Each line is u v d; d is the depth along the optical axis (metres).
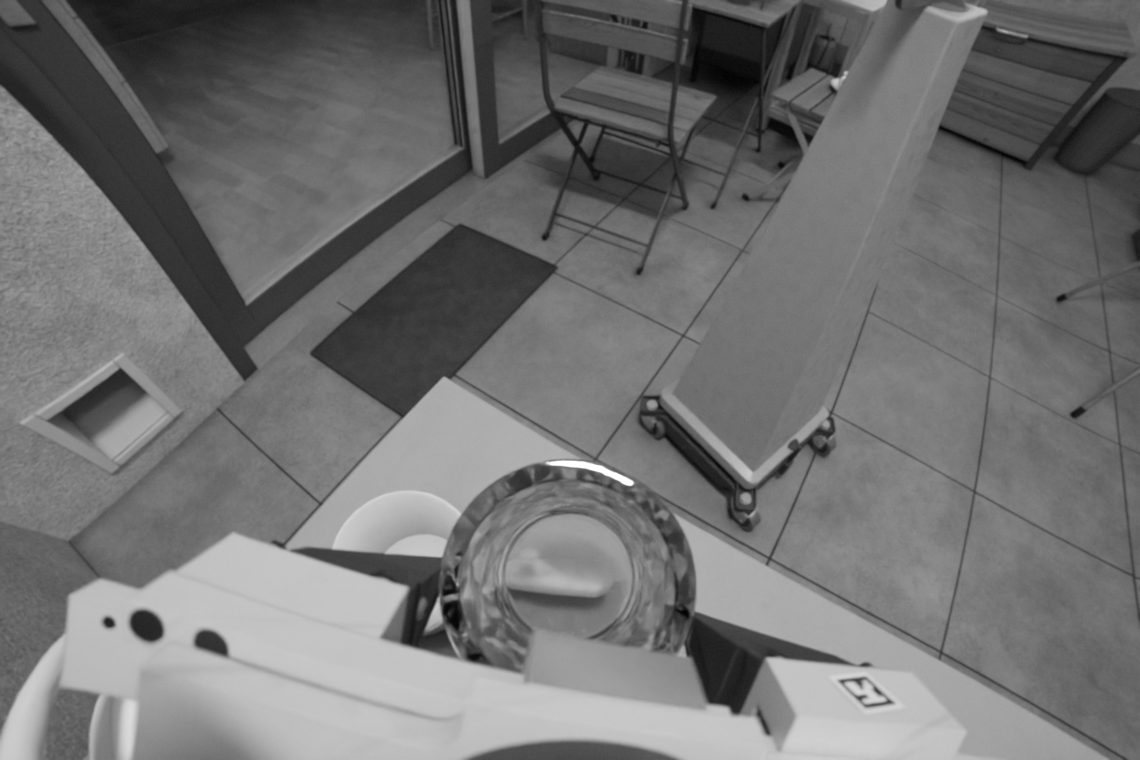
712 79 2.688
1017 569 1.171
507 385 1.425
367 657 0.079
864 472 1.324
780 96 1.604
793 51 2.526
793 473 1.315
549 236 1.788
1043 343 1.665
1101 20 2.297
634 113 1.438
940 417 1.442
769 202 1.999
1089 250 2.053
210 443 1.260
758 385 1.015
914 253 1.901
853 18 1.735
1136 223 2.227
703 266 1.744
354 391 1.385
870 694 0.100
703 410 1.185
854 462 1.341
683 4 0.993
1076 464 1.367
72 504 1.052
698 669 0.147
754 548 1.196
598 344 1.523
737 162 2.160
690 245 1.803
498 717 0.064
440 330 1.515
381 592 0.100
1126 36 2.120
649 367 1.486
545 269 1.682
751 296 0.930
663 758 0.065
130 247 0.934
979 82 2.339
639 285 1.672
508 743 0.065
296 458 1.257
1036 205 2.247
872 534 1.223
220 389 1.313
